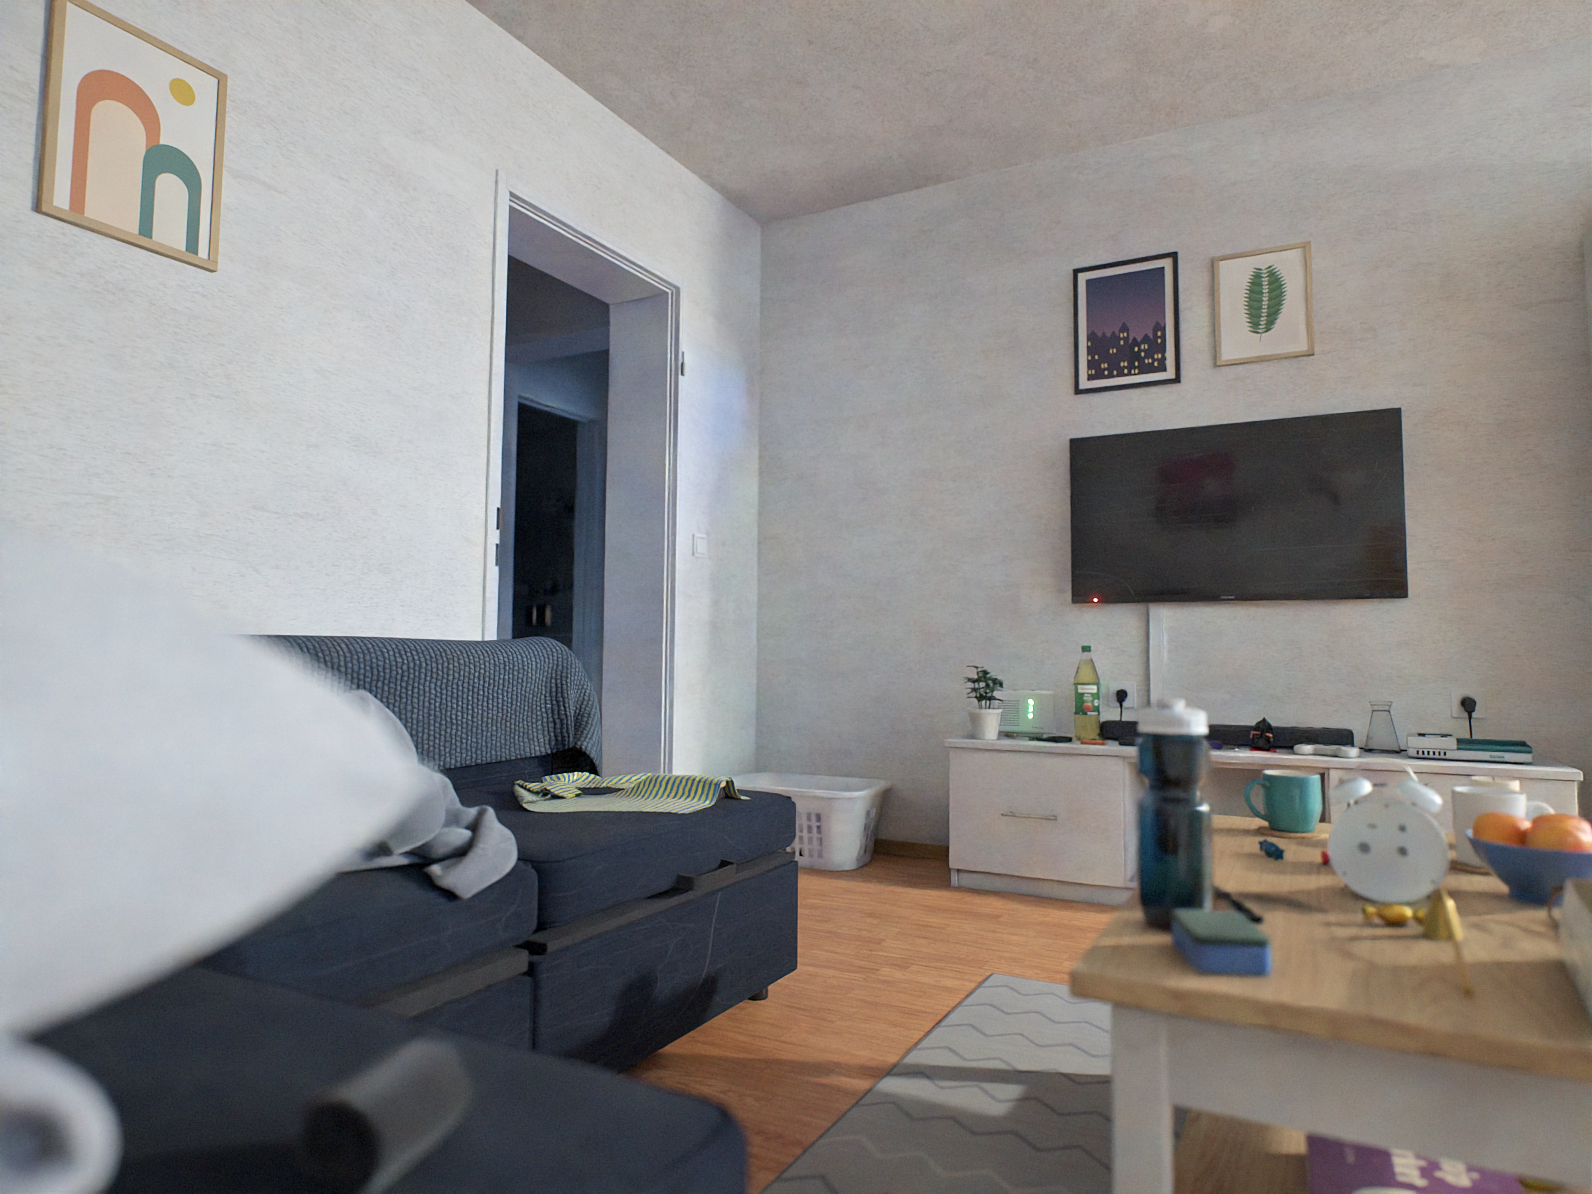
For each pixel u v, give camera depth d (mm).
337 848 337
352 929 1157
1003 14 2706
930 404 3654
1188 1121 1229
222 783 302
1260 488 3048
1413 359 2928
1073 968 881
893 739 3639
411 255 2485
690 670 3530
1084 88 3058
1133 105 3150
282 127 2180
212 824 299
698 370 3626
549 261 3247
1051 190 3487
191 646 312
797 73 2992
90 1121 320
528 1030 1414
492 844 1346
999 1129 1507
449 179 2601
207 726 302
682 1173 600
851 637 3747
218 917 311
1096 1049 1816
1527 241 2812
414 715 2059
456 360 2607
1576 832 1088
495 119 2754
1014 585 3460
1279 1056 830
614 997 1579
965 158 3499
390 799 349
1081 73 2979
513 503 4420
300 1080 687
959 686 3532
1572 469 2729
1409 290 2944
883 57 2908
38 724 265
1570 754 2691
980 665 3500
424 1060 574
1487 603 2803
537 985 1432
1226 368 3175
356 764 340
